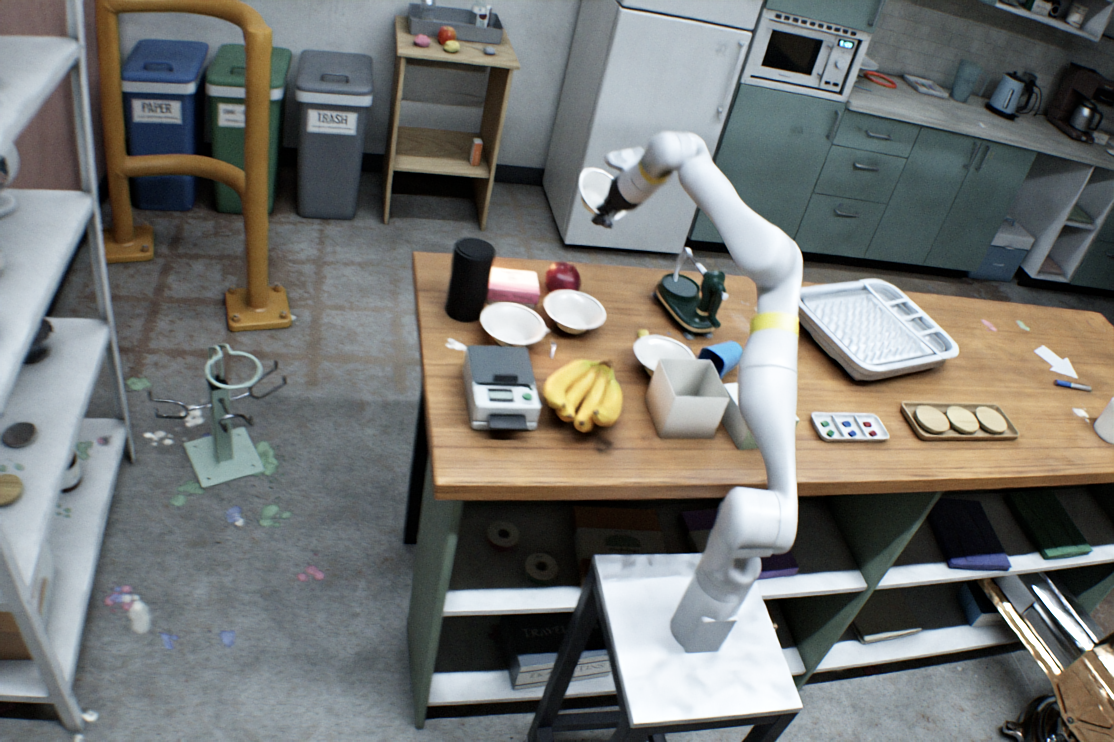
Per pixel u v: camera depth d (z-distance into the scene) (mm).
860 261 4363
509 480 1407
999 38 4180
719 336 1876
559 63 3883
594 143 3503
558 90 3972
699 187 1428
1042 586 2230
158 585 2092
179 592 2093
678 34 3251
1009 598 2305
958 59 4228
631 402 1632
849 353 1805
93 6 2934
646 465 1505
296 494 2442
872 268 4411
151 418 2533
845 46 3486
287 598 2164
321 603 2177
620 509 1935
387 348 3048
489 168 3678
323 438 2640
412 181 4058
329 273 3329
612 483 1453
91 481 2101
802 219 4015
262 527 2321
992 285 4633
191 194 3436
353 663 2063
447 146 3797
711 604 1289
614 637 1358
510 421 1461
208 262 3218
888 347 1906
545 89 3956
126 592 2049
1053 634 2170
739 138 3659
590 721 1859
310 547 2309
